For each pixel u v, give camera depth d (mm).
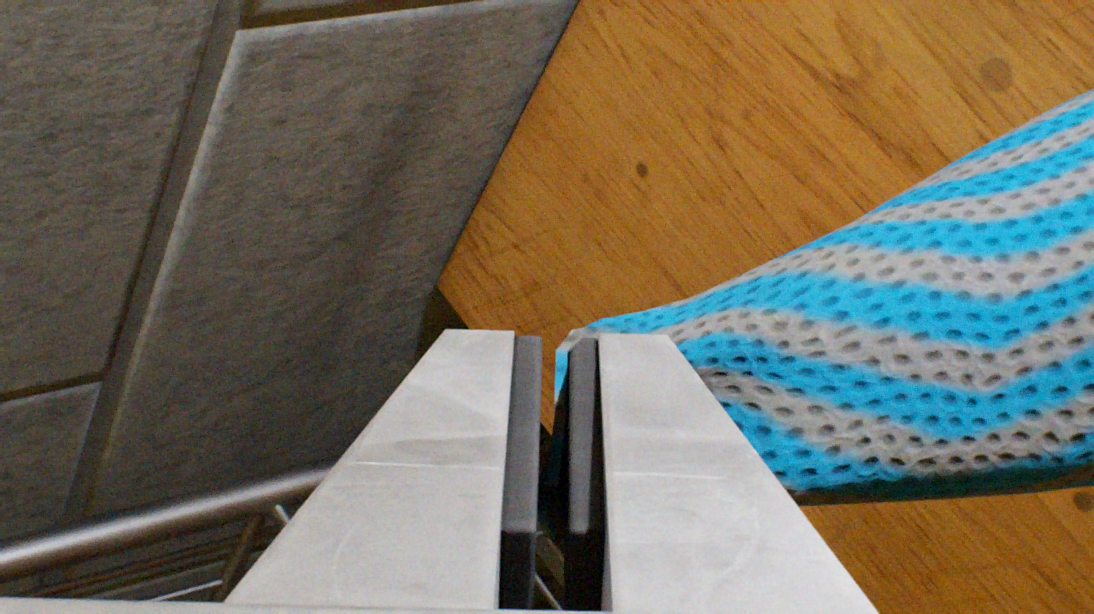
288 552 111
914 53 689
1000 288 163
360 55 809
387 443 127
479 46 842
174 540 1127
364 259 951
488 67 858
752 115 767
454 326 1055
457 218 958
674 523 116
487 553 112
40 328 875
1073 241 166
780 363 158
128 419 982
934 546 751
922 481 160
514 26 840
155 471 1043
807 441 157
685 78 793
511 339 148
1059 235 166
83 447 994
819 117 737
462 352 145
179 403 992
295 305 960
